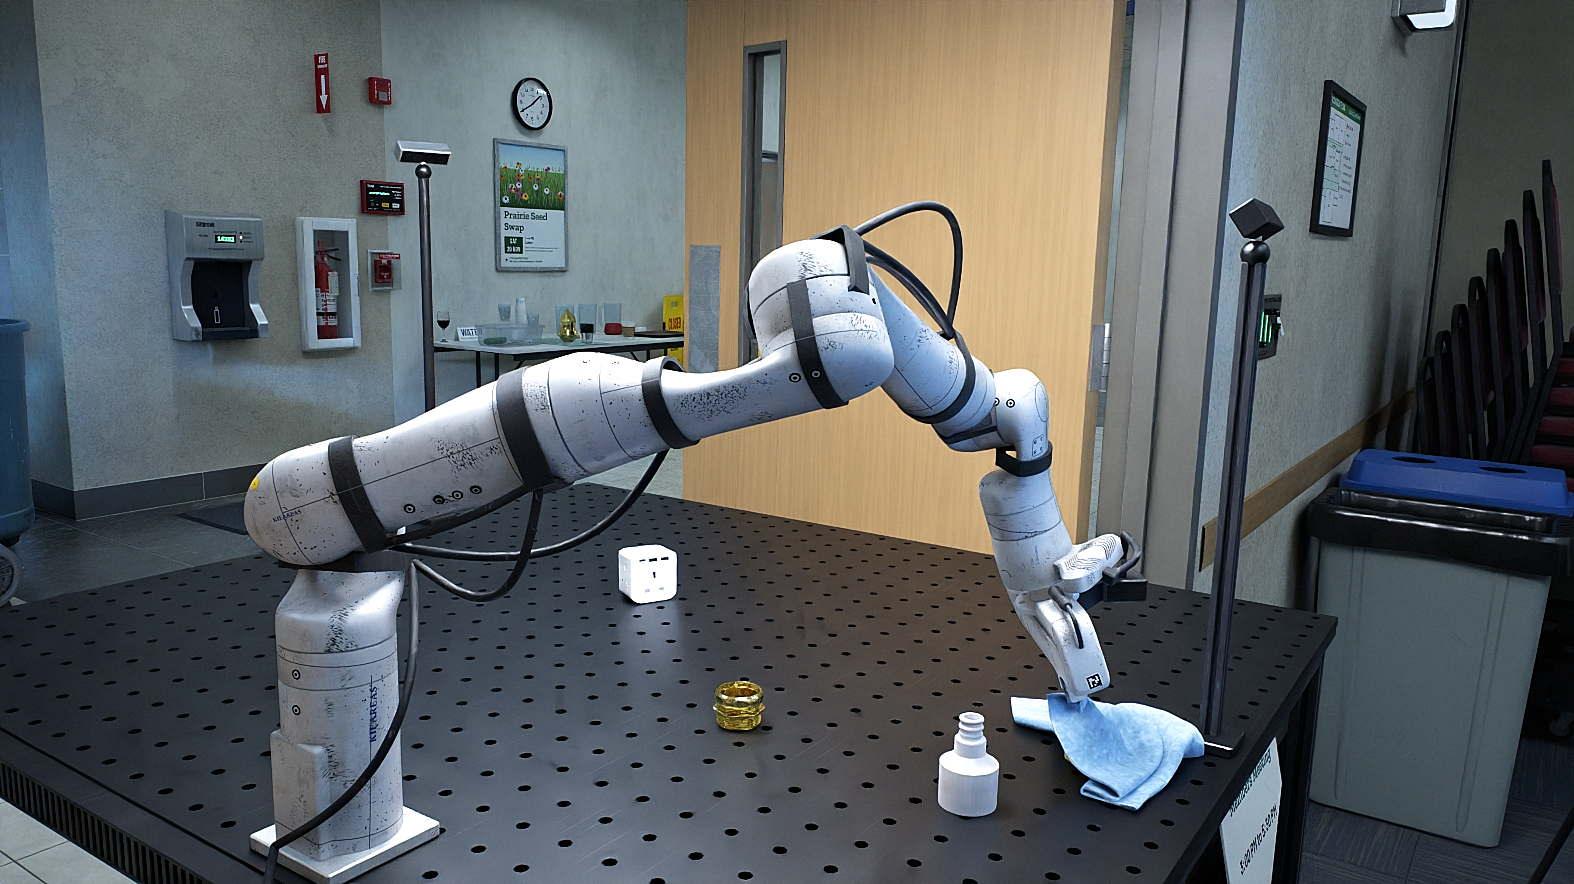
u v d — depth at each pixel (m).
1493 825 2.616
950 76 2.080
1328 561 2.719
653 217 8.340
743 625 1.555
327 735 0.904
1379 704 2.707
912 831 1.012
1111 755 1.126
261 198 5.875
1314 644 1.538
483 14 6.882
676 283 8.639
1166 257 1.888
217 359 5.786
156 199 5.448
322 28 6.040
